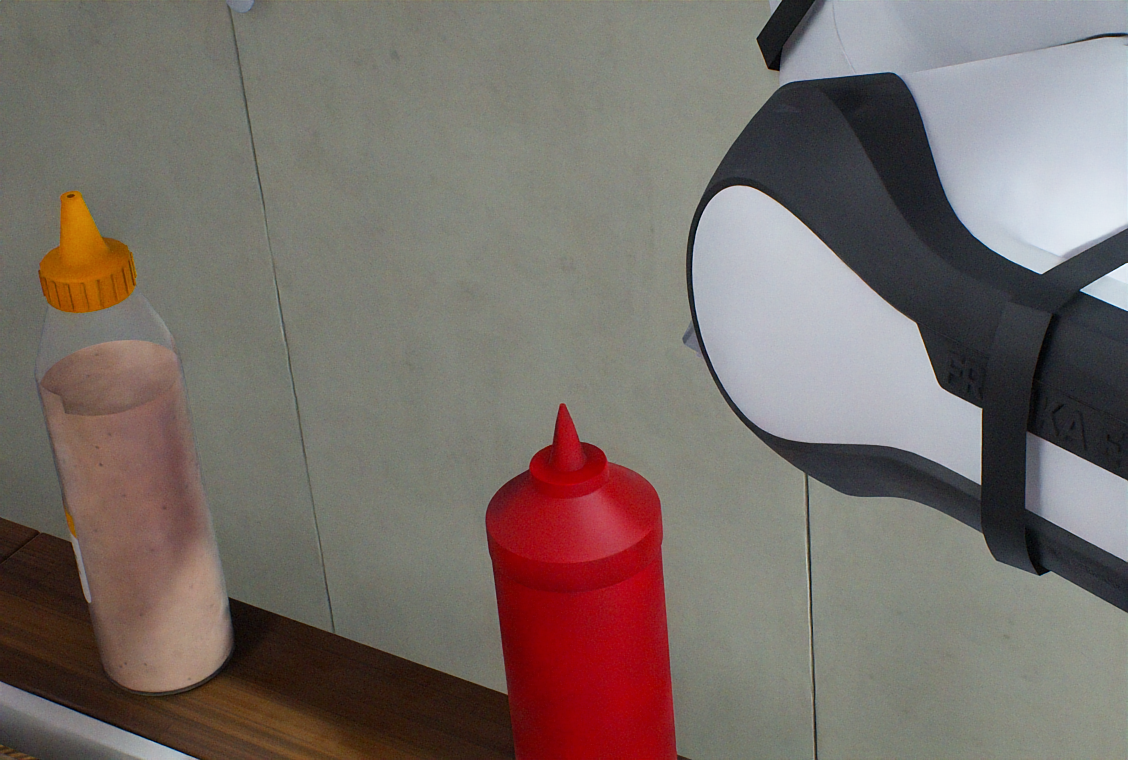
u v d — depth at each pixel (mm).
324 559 2664
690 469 2287
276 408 2579
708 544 2324
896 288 532
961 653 2215
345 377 2492
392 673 1298
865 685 2303
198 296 2557
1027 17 617
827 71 691
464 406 2415
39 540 1431
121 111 2476
